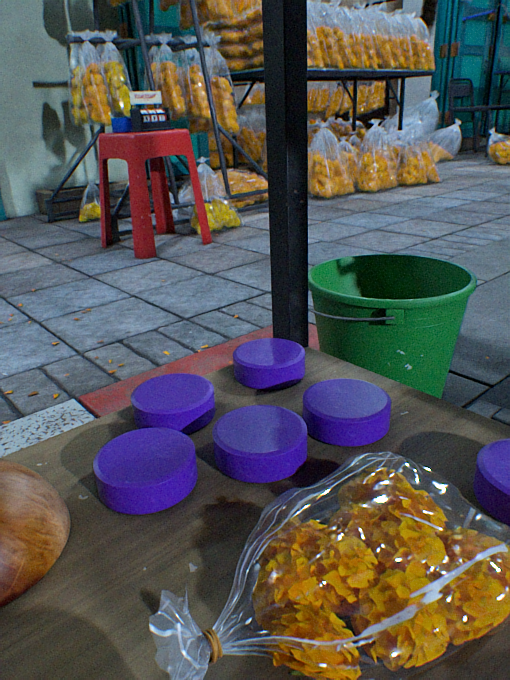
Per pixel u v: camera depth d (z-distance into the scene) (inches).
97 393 41.24
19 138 117.95
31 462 20.17
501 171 154.78
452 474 18.32
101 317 57.36
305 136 24.50
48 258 84.25
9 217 121.14
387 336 31.55
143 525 16.77
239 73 124.57
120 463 17.79
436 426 21.07
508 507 15.70
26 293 66.78
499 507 15.97
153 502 17.00
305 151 24.75
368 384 21.97
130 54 121.66
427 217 98.28
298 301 27.31
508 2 210.01
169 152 79.37
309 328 51.29
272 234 26.39
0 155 116.43
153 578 14.83
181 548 15.80
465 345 46.07
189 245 86.84
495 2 209.72
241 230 95.96
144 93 78.16
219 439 18.82
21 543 14.49
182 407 20.99
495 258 70.55
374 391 21.41
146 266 76.08
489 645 12.53
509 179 138.70
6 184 118.82
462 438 20.24
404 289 39.75
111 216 89.80
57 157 124.33
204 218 85.73
